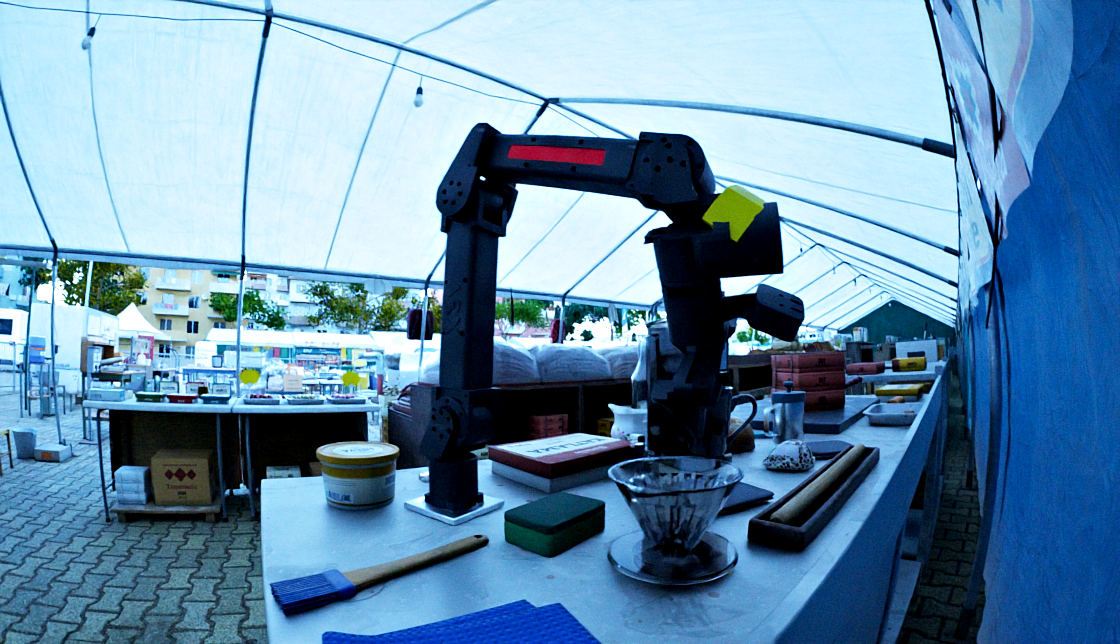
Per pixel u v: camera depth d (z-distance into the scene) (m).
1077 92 0.176
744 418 0.989
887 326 12.418
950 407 4.930
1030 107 0.189
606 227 4.588
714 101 1.779
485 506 0.471
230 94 2.102
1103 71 0.123
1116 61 0.100
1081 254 0.275
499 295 5.272
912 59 0.692
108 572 1.114
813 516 0.331
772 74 1.186
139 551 1.389
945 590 1.035
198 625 1.027
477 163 0.464
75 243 2.435
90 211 2.259
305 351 10.423
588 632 0.215
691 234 0.336
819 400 0.991
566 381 2.519
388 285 4.347
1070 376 0.359
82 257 2.539
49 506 1.430
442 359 0.479
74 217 2.229
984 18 0.214
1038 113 0.176
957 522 1.536
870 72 0.857
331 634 0.187
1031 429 0.585
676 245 0.340
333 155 2.820
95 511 1.620
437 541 0.381
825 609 0.157
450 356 0.473
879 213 2.369
